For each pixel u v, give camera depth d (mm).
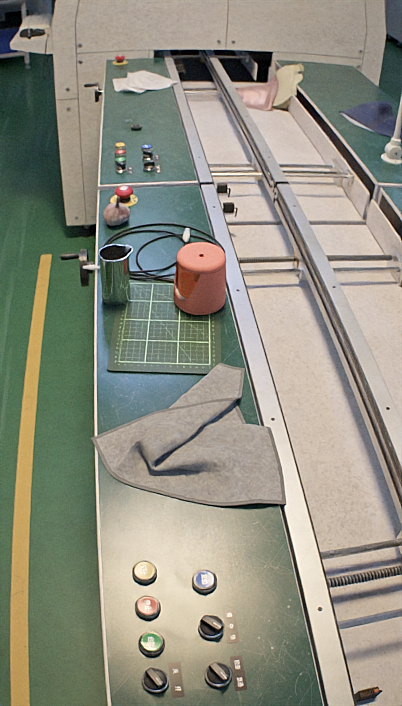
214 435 821
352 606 754
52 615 1478
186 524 725
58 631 1444
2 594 1511
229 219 1462
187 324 992
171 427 811
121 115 1678
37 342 2261
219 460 776
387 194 1376
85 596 1530
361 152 1553
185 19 2081
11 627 1438
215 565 684
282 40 2181
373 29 2157
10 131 3788
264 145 1543
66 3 1967
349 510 872
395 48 6277
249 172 1578
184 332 978
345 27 2149
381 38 2189
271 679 576
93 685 1336
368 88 2026
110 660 588
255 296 1241
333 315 1047
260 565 685
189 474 778
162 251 1149
